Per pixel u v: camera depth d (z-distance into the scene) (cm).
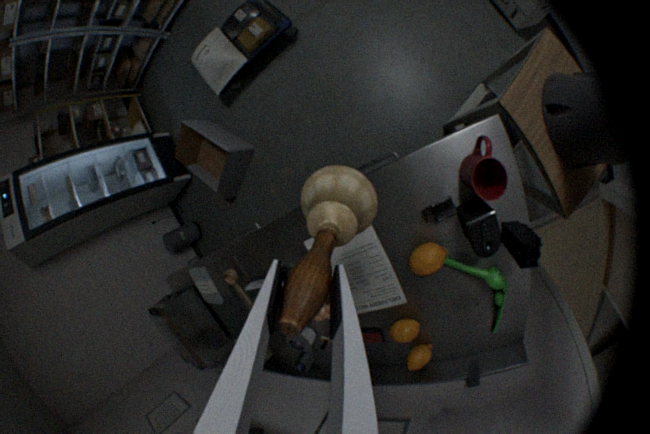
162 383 130.2
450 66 59.1
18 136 110.3
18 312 94.9
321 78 106.1
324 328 74.0
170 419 84.3
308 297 9.8
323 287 10.4
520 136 20.8
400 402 46.6
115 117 216.5
